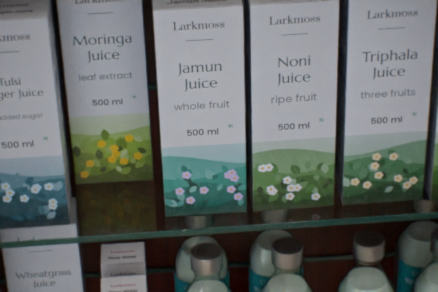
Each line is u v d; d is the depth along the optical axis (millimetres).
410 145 1247
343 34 1201
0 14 1146
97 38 1238
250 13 1154
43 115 1193
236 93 1198
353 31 1173
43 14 1144
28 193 1239
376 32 1176
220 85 1192
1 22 1138
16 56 1158
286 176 1254
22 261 1372
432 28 1179
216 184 1253
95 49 1245
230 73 1186
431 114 1250
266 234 1455
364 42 1181
